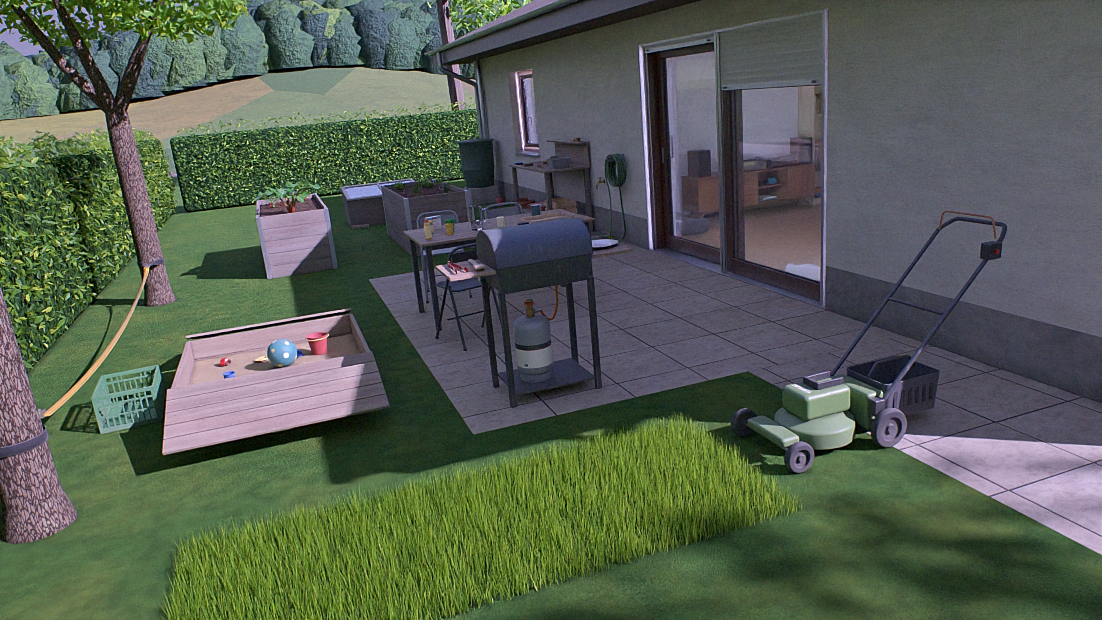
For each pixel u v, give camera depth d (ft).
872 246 17.768
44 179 24.423
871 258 17.866
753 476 11.508
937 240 15.974
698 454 12.444
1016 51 13.605
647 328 19.506
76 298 24.584
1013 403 13.544
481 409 15.367
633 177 28.847
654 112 27.320
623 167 28.885
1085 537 9.680
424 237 21.012
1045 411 13.134
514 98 41.218
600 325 20.087
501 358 18.245
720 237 23.994
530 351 15.516
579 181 33.974
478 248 15.529
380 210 40.767
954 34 14.732
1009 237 14.381
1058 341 13.817
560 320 20.850
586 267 15.144
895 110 16.422
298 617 9.373
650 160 27.648
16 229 20.010
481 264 14.696
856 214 18.076
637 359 17.359
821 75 18.526
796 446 11.682
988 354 15.278
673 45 24.676
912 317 16.994
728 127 22.965
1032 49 13.321
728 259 24.211
